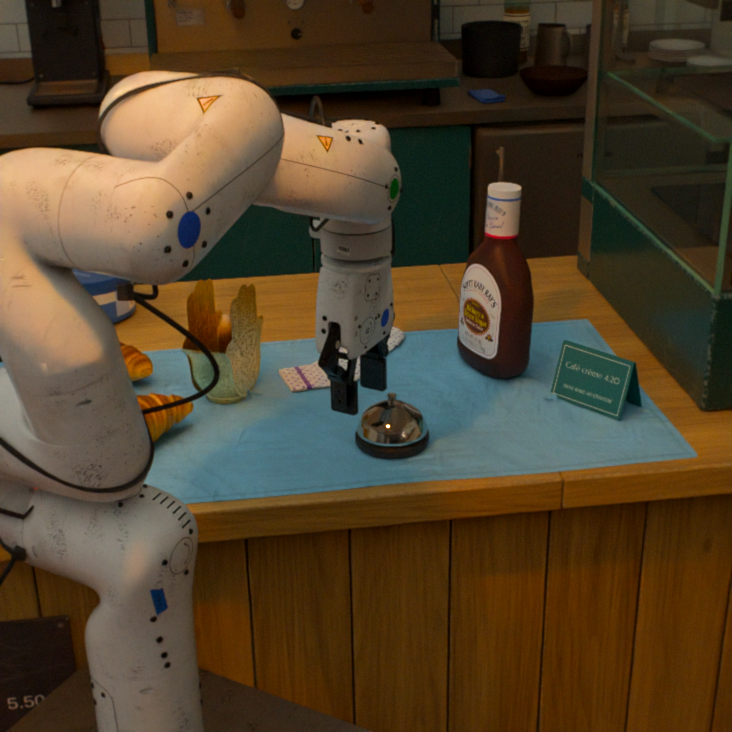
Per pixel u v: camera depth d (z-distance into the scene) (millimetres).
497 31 3214
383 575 1390
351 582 1392
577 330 1683
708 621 1488
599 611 1457
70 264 872
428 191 3036
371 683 1452
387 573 1390
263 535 1296
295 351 1634
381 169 1129
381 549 1375
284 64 2896
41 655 1359
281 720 1220
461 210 3070
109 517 995
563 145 2993
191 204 845
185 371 1583
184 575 1026
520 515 1383
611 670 1498
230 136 878
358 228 1248
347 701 1459
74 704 1246
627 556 1429
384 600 1405
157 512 997
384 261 1289
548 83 3021
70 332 875
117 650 1028
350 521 1305
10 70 3335
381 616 1414
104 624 1020
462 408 1475
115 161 854
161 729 1069
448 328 1698
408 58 2936
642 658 1498
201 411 1479
